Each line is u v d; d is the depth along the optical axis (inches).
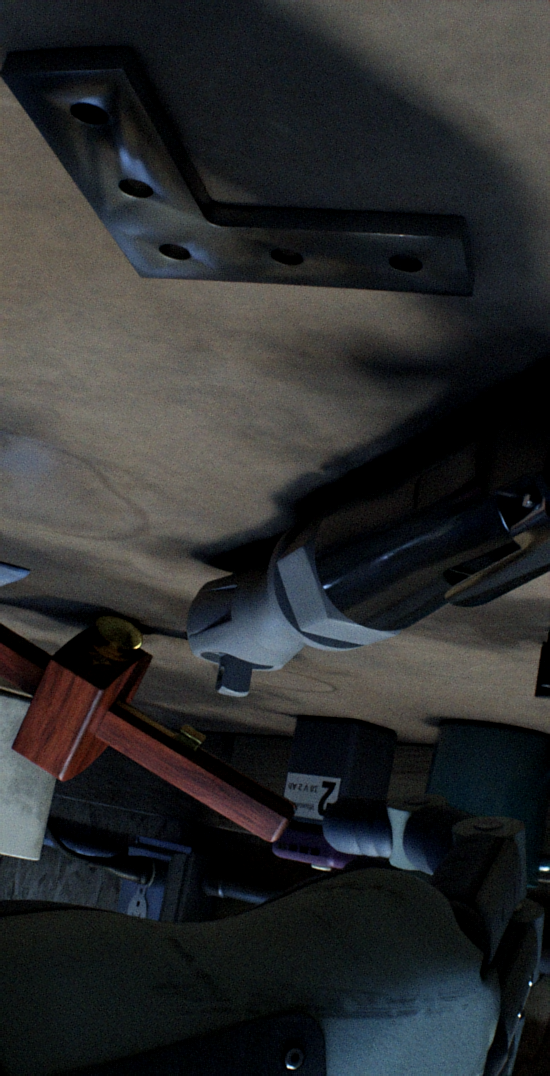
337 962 5.70
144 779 47.69
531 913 7.97
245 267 7.85
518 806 27.38
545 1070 28.66
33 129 6.90
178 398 10.98
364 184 6.88
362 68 5.80
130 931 5.43
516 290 7.76
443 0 5.17
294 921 5.84
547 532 8.56
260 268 7.83
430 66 5.67
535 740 27.93
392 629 12.00
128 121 6.37
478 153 6.33
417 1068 5.84
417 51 5.58
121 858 42.34
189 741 23.17
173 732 23.49
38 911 5.49
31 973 5.00
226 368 10.07
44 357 10.58
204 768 22.86
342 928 5.85
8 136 7.02
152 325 9.47
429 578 10.39
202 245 7.66
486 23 5.27
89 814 52.34
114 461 13.30
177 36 5.80
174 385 10.68
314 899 6.02
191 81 6.17
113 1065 4.84
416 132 6.26
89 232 8.10
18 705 37.29
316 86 6.02
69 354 10.41
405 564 10.50
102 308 9.32
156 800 46.46
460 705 26.31
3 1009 4.83
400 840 8.55
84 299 9.21
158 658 28.07
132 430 12.13
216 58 5.94
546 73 5.53
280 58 5.84
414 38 5.49
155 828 47.51
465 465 9.24
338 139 6.47
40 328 9.94
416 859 8.30
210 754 23.38
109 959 5.20
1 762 36.73
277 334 9.20
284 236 7.34
